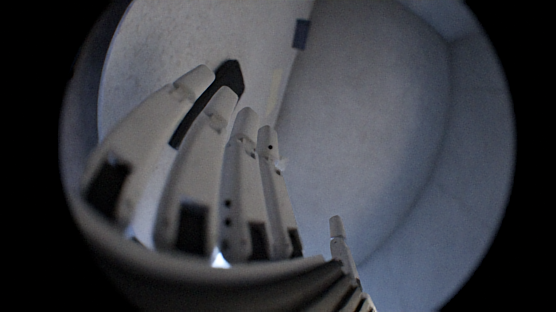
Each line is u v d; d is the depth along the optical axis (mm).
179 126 145
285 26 382
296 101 921
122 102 59
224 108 63
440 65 650
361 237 1113
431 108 777
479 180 274
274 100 649
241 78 234
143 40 52
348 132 924
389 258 885
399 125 860
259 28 242
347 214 1063
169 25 69
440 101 740
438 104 752
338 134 935
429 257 437
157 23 54
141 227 88
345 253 74
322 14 745
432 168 879
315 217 1099
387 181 962
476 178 313
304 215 1105
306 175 1023
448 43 519
